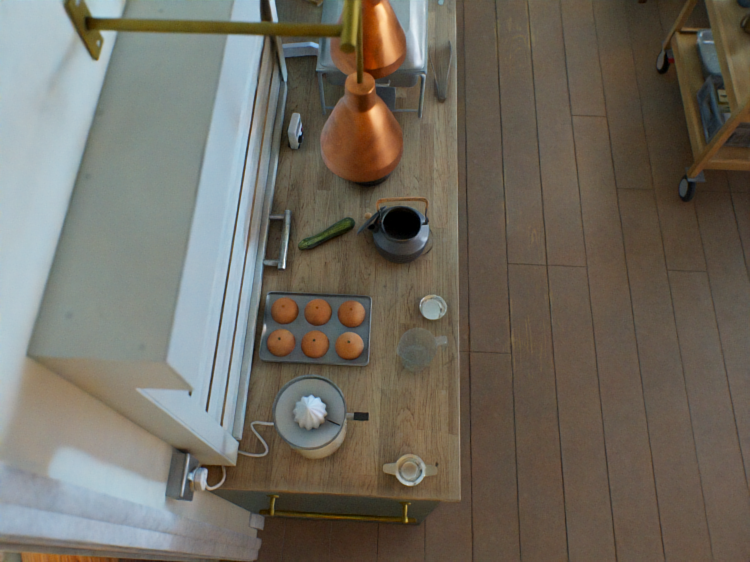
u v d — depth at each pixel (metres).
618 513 2.346
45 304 0.801
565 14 3.375
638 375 2.560
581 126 3.072
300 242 1.764
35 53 0.769
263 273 1.766
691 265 2.759
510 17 3.371
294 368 1.652
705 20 3.345
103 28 0.875
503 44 3.294
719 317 2.658
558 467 2.416
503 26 3.345
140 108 0.928
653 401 2.516
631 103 3.126
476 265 2.772
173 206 0.858
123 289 0.808
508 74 3.211
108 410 1.017
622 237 2.826
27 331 0.777
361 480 1.534
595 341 2.622
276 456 1.560
